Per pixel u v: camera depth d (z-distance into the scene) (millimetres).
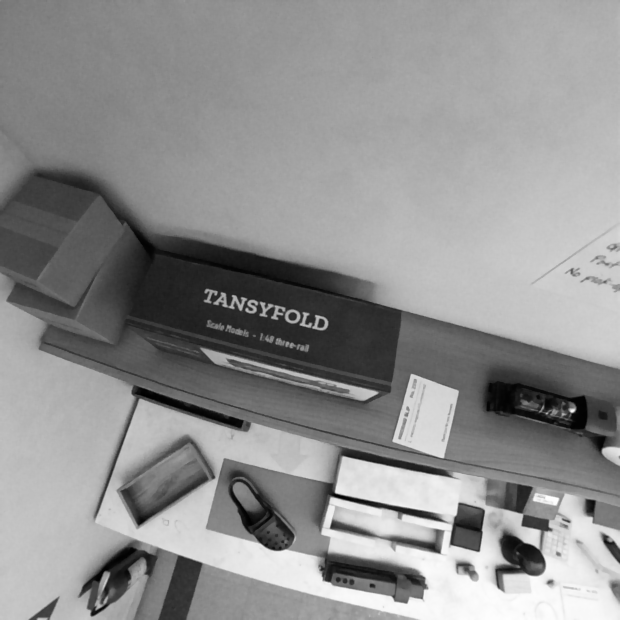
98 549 1048
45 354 660
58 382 719
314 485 1053
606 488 562
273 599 1594
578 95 232
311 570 949
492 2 198
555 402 531
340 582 868
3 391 567
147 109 358
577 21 195
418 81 261
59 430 751
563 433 601
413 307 665
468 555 979
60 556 842
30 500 690
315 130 340
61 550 841
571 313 519
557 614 922
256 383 615
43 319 565
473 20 209
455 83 253
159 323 491
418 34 227
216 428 1108
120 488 963
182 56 288
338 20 232
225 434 1102
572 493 557
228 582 1615
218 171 438
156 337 518
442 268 514
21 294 499
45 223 439
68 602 931
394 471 1018
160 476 1024
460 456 579
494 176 329
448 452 581
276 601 1591
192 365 621
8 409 586
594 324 528
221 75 300
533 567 854
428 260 506
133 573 1135
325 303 518
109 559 1145
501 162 310
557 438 597
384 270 567
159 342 554
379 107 296
